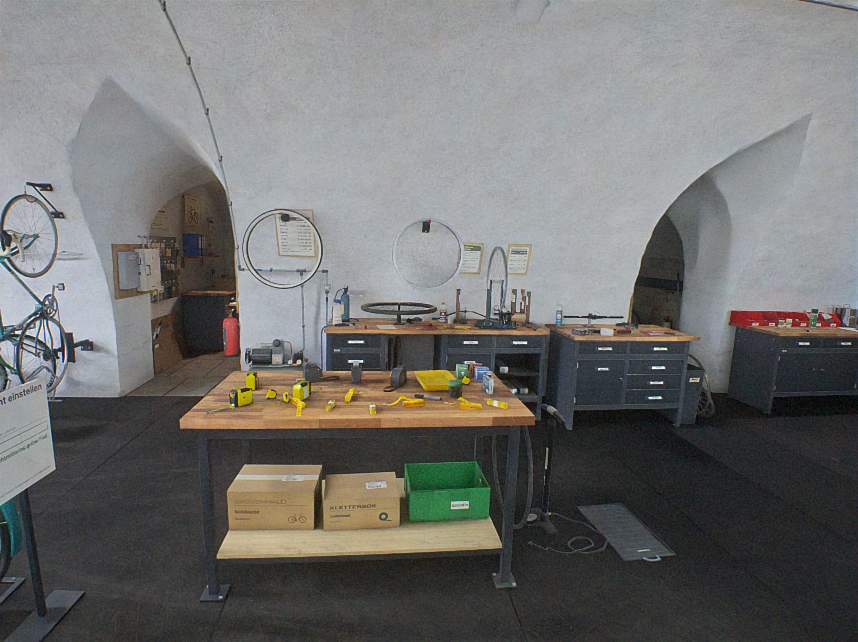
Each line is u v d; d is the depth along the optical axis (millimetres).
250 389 2030
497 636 1840
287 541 2088
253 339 4644
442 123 3648
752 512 2779
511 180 4144
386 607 1983
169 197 5283
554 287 4826
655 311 7124
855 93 3408
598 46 3031
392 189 4117
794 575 2197
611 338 3982
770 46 2987
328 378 2476
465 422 1957
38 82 3129
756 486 3107
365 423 1909
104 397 4548
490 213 4352
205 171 5225
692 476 3253
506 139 3804
